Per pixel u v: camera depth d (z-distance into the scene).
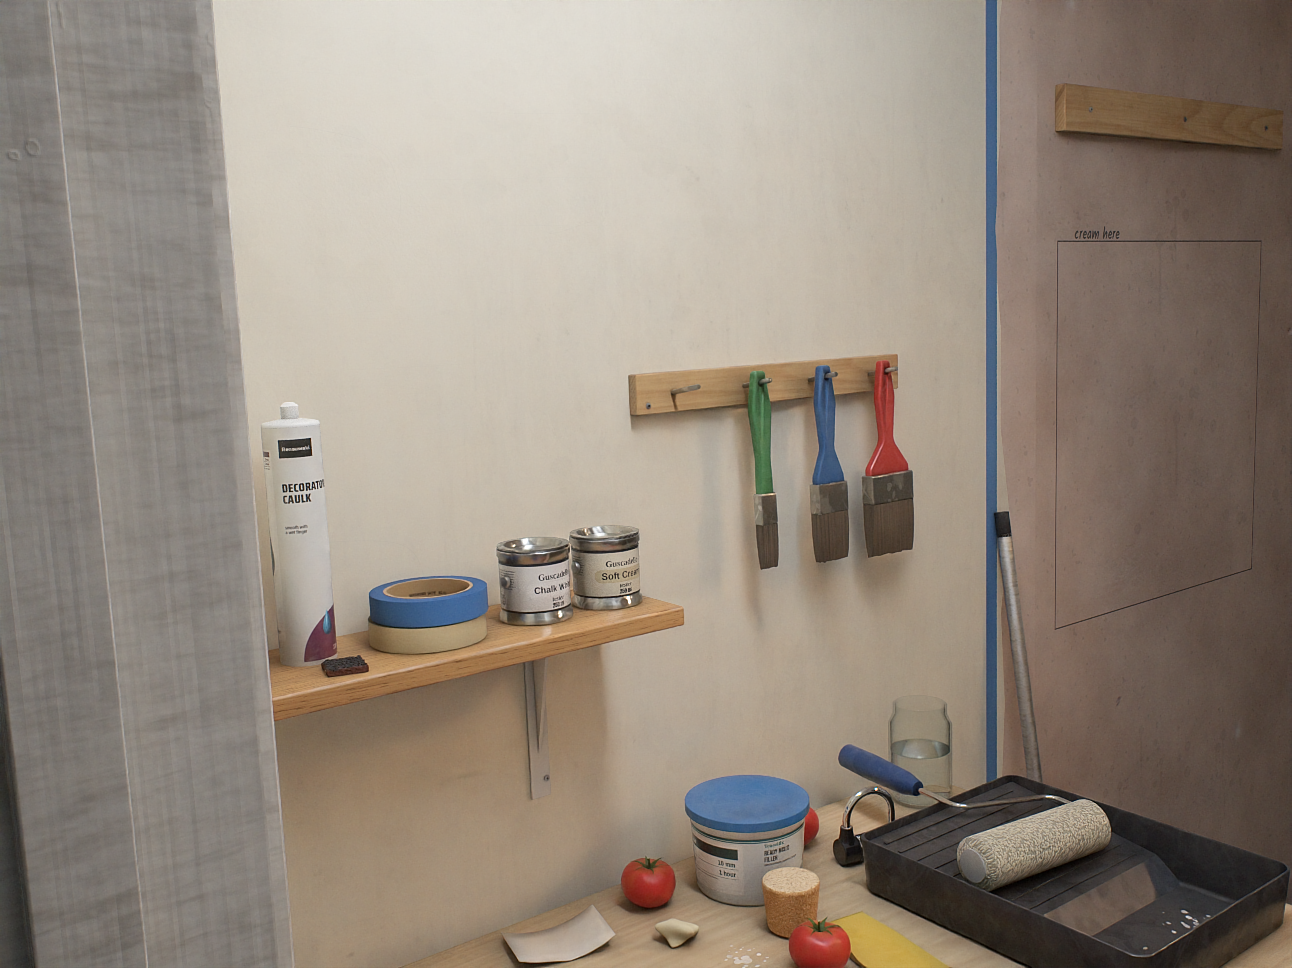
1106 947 1.097
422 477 1.215
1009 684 1.817
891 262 1.589
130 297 0.337
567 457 1.315
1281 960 1.173
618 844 1.404
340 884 1.201
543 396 1.291
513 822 1.315
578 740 1.357
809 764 1.580
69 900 0.330
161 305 0.342
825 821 1.526
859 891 1.343
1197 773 2.156
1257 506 2.199
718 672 1.472
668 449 1.397
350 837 1.203
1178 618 2.072
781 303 1.480
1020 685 1.752
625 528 1.274
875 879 1.324
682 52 1.359
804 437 1.523
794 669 1.548
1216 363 2.073
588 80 1.290
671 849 1.452
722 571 1.462
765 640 1.514
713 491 1.442
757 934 1.260
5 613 0.314
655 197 1.355
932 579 1.693
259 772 0.371
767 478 1.423
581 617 1.206
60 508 0.320
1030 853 1.258
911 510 1.572
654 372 1.371
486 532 1.264
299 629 1.069
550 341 1.290
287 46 1.098
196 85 0.342
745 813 1.324
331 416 1.153
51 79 0.310
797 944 1.165
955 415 1.691
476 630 1.126
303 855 1.175
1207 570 2.115
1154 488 1.993
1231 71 2.021
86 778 0.330
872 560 1.617
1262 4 2.060
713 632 1.462
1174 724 2.095
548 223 1.276
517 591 1.179
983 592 1.763
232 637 0.362
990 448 1.743
